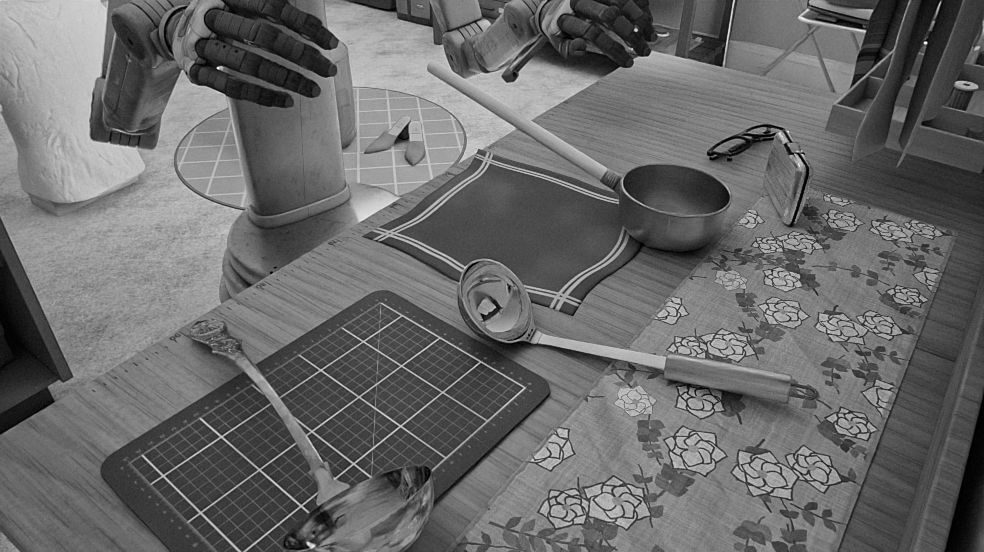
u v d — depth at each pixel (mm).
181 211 2570
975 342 589
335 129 1963
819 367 648
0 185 2704
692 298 728
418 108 3316
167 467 547
